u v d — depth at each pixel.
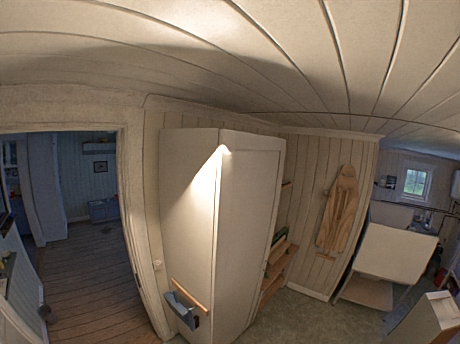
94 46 0.244
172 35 0.262
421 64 0.150
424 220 1.584
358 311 1.195
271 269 1.387
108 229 2.816
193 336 0.932
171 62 0.395
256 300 1.168
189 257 0.757
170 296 0.893
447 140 0.506
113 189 3.443
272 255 1.391
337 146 1.501
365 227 1.403
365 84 0.353
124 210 0.787
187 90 0.690
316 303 1.519
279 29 0.228
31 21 0.078
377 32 0.146
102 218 2.939
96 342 0.689
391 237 1.061
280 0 0.155
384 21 0.116
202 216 0.655
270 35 0.254
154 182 0.880
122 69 0.402
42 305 0.632
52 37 0.151
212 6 0.182
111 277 1.669
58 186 2.176
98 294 1.308
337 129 1.400
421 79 0.193
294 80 0.465
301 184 1.792
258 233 0.904
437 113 0.291
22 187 1.358
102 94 0.566
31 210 1.483
